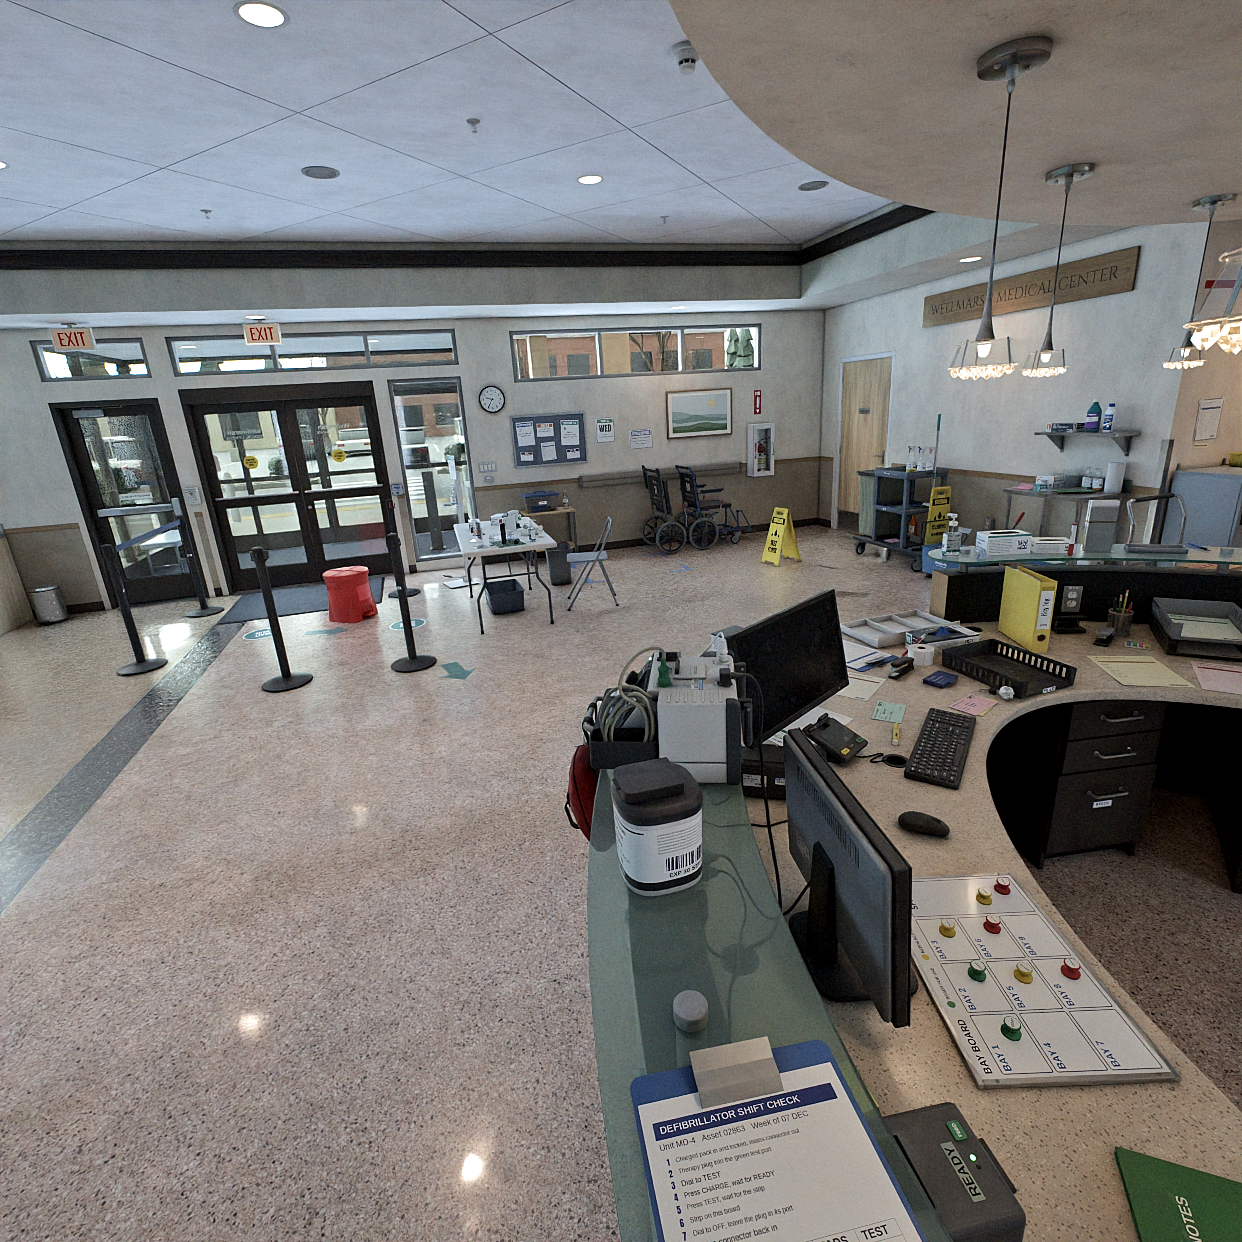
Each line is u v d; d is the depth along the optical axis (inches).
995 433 244.22
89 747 155.09
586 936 90.59
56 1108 71.71
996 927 49.21
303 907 99.34
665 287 272.81
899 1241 22.17
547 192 196.00
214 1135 67.96
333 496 294.52
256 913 98.70
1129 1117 36.77
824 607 78.70
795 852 53.33
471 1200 60.96
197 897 102.87
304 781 134.48
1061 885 94.46
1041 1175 34.34
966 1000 43.94
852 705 87.03
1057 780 92.32
